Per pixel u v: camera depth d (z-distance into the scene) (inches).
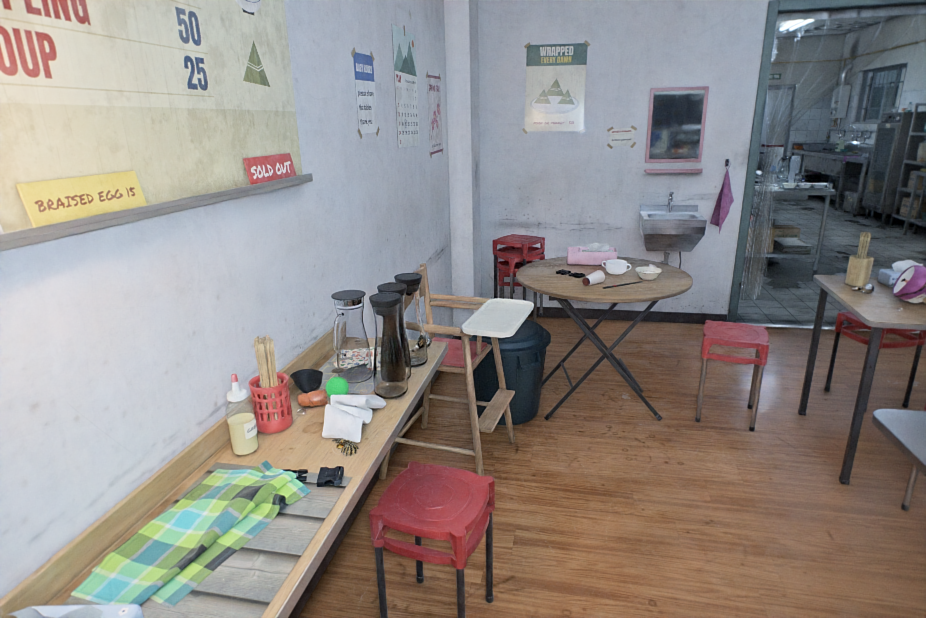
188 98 48.08
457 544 59.64
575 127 162.43
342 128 80.29
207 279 52.60
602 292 103.95
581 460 104.65
